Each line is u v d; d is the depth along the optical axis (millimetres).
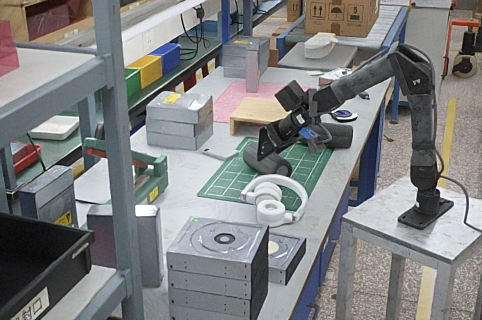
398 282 2129
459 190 3527
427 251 1648
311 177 1954
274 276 1470
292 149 2139
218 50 3287
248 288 1275
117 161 1135
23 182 1915
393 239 1707
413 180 1762
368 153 3033
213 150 2105
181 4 1992
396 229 1736
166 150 2143
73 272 1164
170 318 1359
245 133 2270
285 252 1517
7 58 1042
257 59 2623
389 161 3863
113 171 1147
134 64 2847
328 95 1764
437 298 1672
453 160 3872
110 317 1377
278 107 2302
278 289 1457
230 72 2827
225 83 2766
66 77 959
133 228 1209
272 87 2704
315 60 3058
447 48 5136
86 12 1499
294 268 1511
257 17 3842
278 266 1464
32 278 1192
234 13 3735
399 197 1897
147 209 1426
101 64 1030
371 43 3363
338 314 1927
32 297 1045
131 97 2581
